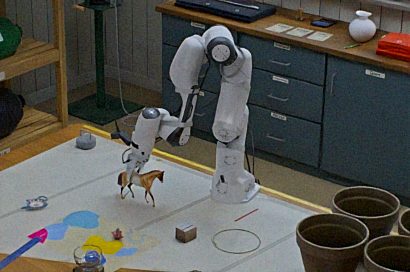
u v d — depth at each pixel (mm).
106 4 6571
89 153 4371
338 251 3231
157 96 7181
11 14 6590
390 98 5485
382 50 5483
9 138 6162
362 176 5772
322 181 5961
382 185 5705
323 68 5697
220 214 3876
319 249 3241
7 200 3949
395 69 5383
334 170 5884
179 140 3792
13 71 5925
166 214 3868
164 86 6516
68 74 7200
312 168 6008
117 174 4184
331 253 3235
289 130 5995
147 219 3828
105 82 7423
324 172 5962
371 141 5655
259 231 3758
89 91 7252
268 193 4049
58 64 6242
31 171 4194
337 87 5680
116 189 4056
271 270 3501
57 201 3950
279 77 5912
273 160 6177
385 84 5476
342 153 5808
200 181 4138
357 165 5769
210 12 6154
